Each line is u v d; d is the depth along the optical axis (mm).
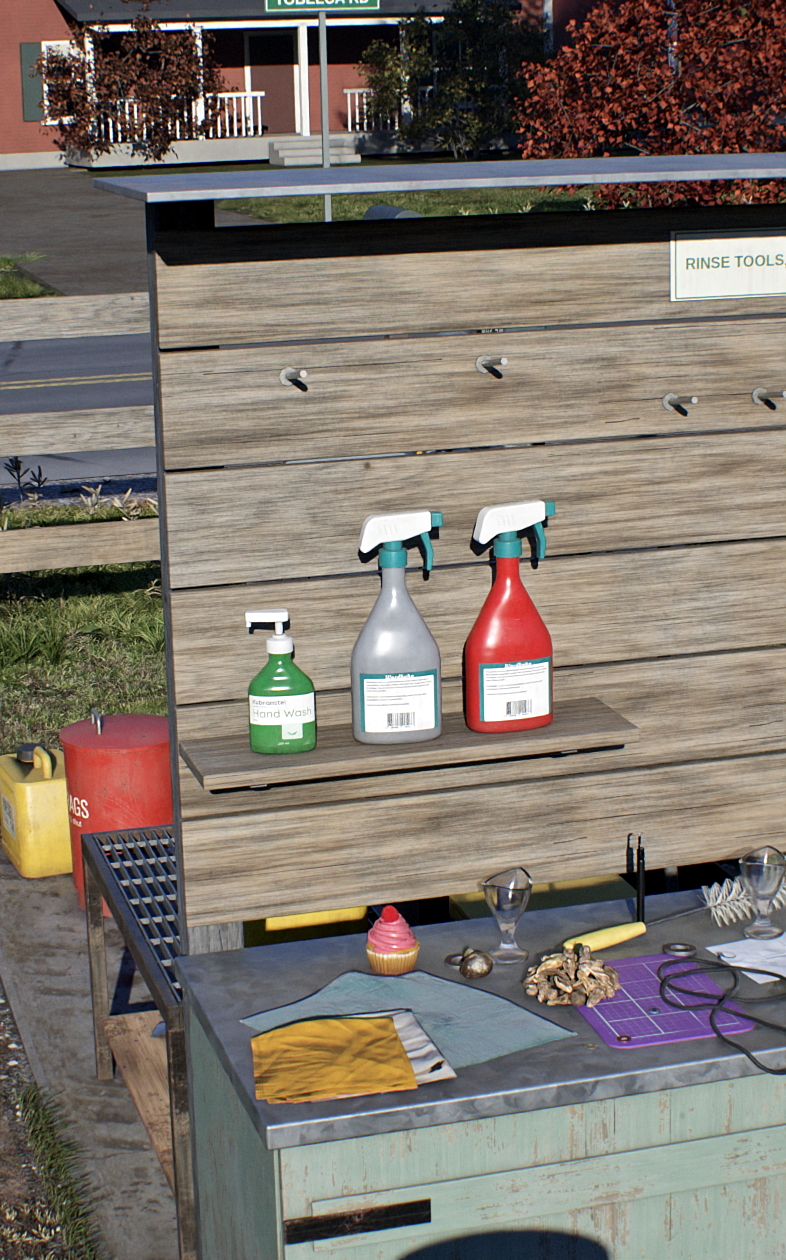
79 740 5319
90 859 4318
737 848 3004
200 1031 2792
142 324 7573
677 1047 2538
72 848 5418
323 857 2847
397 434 2759
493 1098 2442
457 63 42547
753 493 2904
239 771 2636
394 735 2716
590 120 23263
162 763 5324
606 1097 2480
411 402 2755
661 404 2844
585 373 2808
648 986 2701
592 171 2556
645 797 2951
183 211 2652
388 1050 2508
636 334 2816
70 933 5283
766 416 2887
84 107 43640
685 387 2848
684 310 2827
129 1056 4296
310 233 2679
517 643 2734
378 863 2869
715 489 2888
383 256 2709
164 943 3858
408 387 2751
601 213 2771
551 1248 2519
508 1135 2474
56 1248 3870
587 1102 2476
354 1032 2554
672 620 2910
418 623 2704
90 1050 4649
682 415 2855
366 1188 2440
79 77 42100
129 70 43770
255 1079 2483
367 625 2704
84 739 5319
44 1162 4180
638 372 2827
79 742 5310
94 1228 3900
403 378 2747
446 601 2821
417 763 2691
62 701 7187
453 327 2750
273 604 2761
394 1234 2455
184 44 42690
